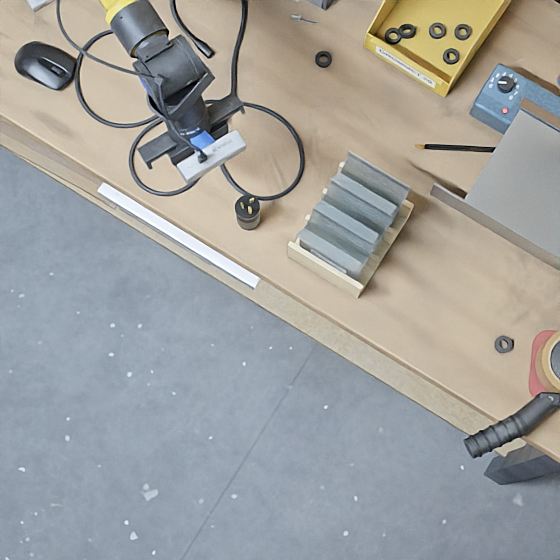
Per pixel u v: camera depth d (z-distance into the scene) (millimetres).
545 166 1807
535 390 1798
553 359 1755
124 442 2677
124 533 2637
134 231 2775
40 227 2776
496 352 1812
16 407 2692
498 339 1806
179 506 2649
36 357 2715
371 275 1825
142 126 1882
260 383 2705
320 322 2553
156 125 1878
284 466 2668
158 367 2711
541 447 1787
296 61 1905
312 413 2692
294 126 1883
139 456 2671
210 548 2631
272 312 2557
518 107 1830
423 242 1846
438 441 2680
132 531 2638
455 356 1811
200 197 1859
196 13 1921
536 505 2653
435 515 2648
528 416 1749
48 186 2796
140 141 1877
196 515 2645
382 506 2651
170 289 2748
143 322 2732
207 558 2627
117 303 2741
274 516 2646
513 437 1749
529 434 1787
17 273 2754
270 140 1878
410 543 2635
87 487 2657
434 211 1856
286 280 1833
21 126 1882
